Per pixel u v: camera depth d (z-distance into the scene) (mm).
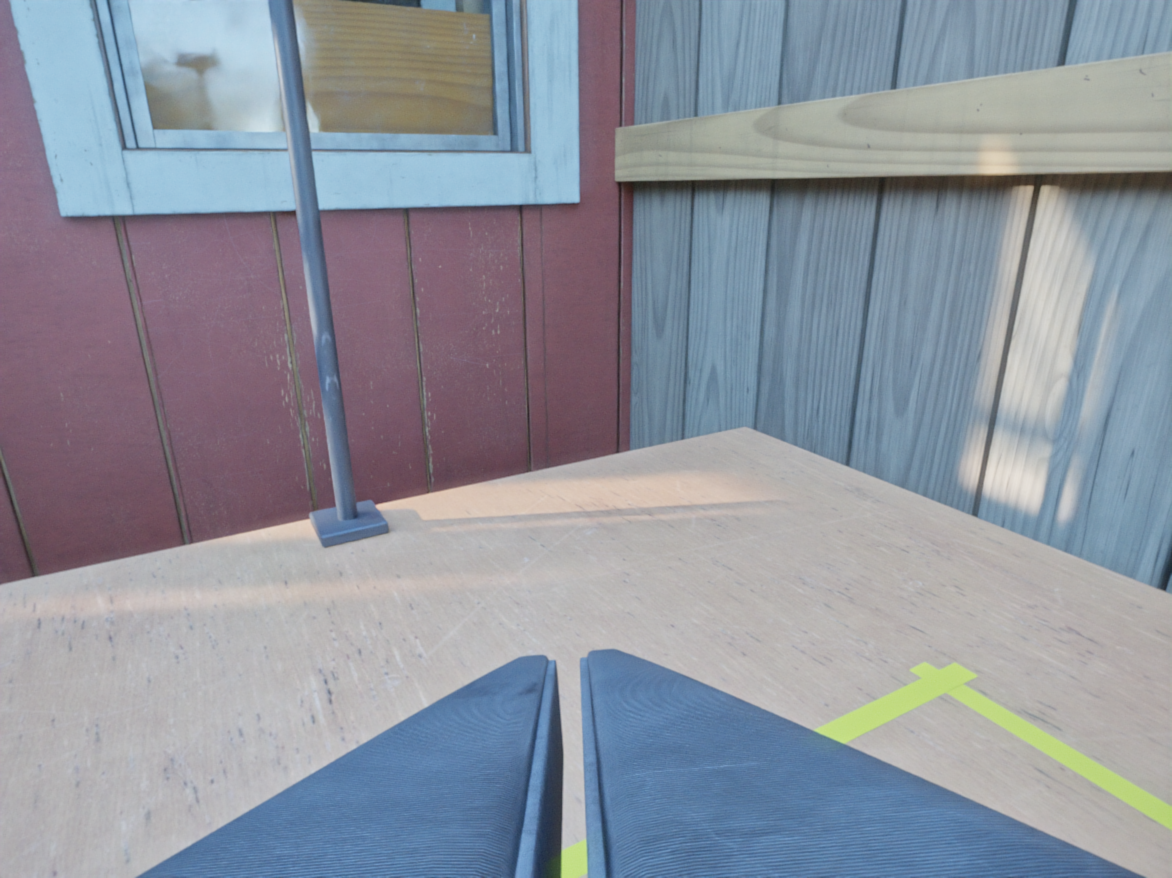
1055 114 661
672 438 1378
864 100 837
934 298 842
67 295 1007
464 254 1247
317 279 601
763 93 1025
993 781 389
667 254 1293
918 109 779
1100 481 716
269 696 462
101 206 982
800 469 813
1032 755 406
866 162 848
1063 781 388
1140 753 407
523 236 1288
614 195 1345
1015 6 712
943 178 808
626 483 782
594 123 1286
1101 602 551
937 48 789
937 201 819
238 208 1057
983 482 839
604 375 1451
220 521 1191
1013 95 691
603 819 52
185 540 1186
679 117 1199
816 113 901
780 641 510
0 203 945
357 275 1176
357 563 623
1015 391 776
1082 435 723
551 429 1431
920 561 614
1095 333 697
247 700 458
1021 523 795
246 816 54
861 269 927
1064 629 519
